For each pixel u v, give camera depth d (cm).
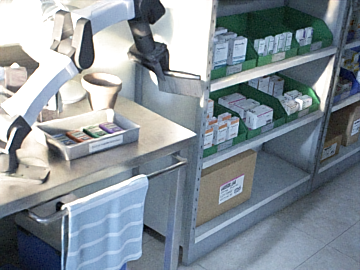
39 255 217.7
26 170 161.7
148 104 260.0
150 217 286.2
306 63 326.7
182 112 251.1
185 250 279.4
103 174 172.4
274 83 323.5
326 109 331.9
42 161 168.6
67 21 163.8
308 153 347.0
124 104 206.9
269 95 306.0
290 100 314.7
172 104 252.5
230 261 292.6
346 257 313.6
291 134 348.6
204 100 241.8
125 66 250.4
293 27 319.0
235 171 292.1
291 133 348.4
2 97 194.0
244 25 295.6
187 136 197.0
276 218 331.0
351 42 323.8
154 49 192.3
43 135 173.4
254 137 287.8
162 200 277.4
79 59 163.6
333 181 377.6
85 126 187.9
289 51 281.9
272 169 345.7
